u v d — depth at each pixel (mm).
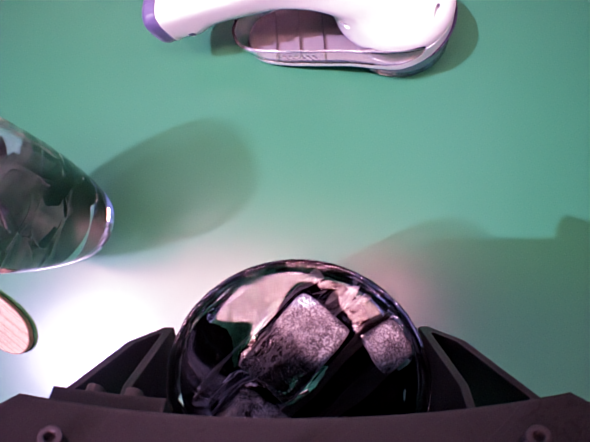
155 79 293
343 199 274
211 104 288
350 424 63
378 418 64
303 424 63
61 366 273
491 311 260
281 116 283
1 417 60
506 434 59
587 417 59
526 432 56
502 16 283
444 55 282
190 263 276
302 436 61
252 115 285
